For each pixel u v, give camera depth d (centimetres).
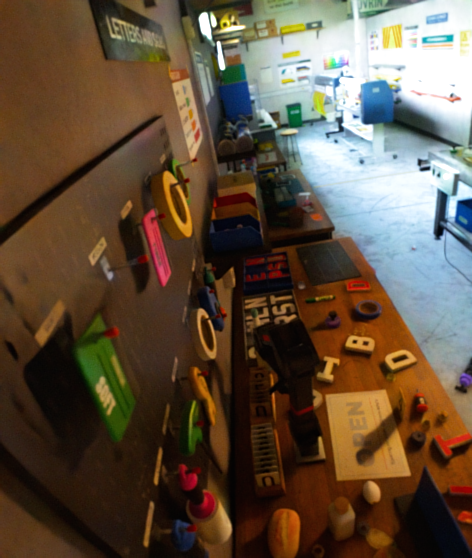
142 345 47.1
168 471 48.1
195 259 92.3
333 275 173.5
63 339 29.1
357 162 605.9
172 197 67.3
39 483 23.3
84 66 44.2
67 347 29.3
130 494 35.9
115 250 43.3
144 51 75.4
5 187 26.8
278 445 101.5
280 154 382.0
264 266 192.6
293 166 651.4
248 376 130.7
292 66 910.5
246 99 328.3
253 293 173.0
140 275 50.6
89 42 46.6
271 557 79.7
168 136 82.2
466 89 515.1
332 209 457.7
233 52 891.6
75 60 41.7
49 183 33.4
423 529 76.8
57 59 37.1
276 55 895.6
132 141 55.6
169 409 53.3
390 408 107.6
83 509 27.3
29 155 30.5
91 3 47.6
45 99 34.0
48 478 24.1
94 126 45.5
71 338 30.7
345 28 855.1
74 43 41.8
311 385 84.7
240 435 110.6
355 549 77.4
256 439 99.5
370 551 76.3
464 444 92.4
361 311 144.7
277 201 265.7
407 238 362.8
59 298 29.9
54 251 32.8
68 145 38.0
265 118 632.7
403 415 101.5
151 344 50.6
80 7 44.4
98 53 49.5
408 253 339.1
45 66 34.5
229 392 121.5
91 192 38.9
